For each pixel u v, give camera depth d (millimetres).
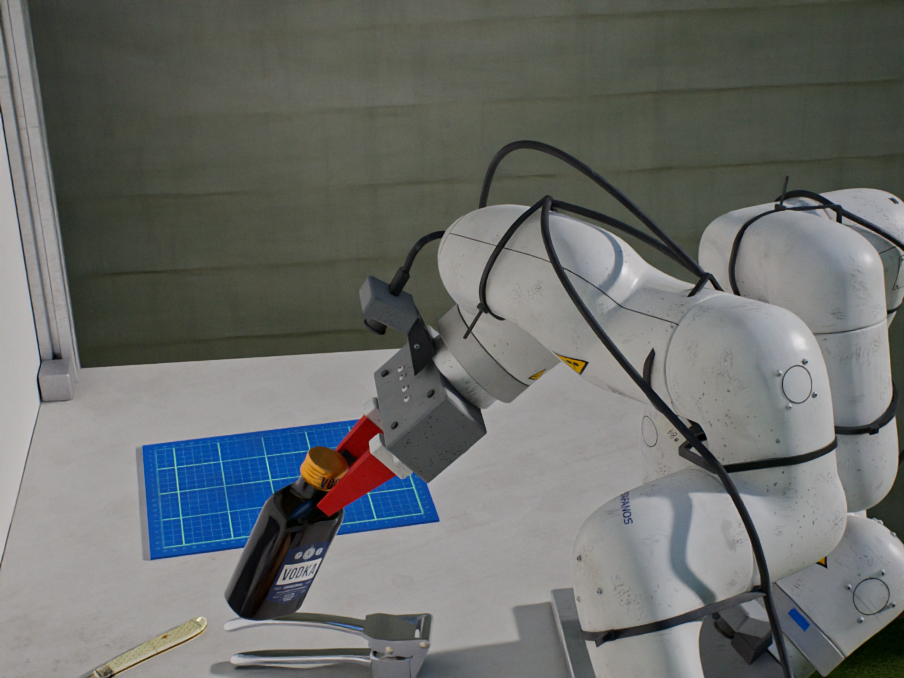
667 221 2320
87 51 2117
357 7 2120
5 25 1725
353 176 2233
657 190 2300
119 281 2282
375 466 1116
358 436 1160
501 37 2167
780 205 1145
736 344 885
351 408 1871
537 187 2279
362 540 1638
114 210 2229
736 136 2268
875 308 1082
